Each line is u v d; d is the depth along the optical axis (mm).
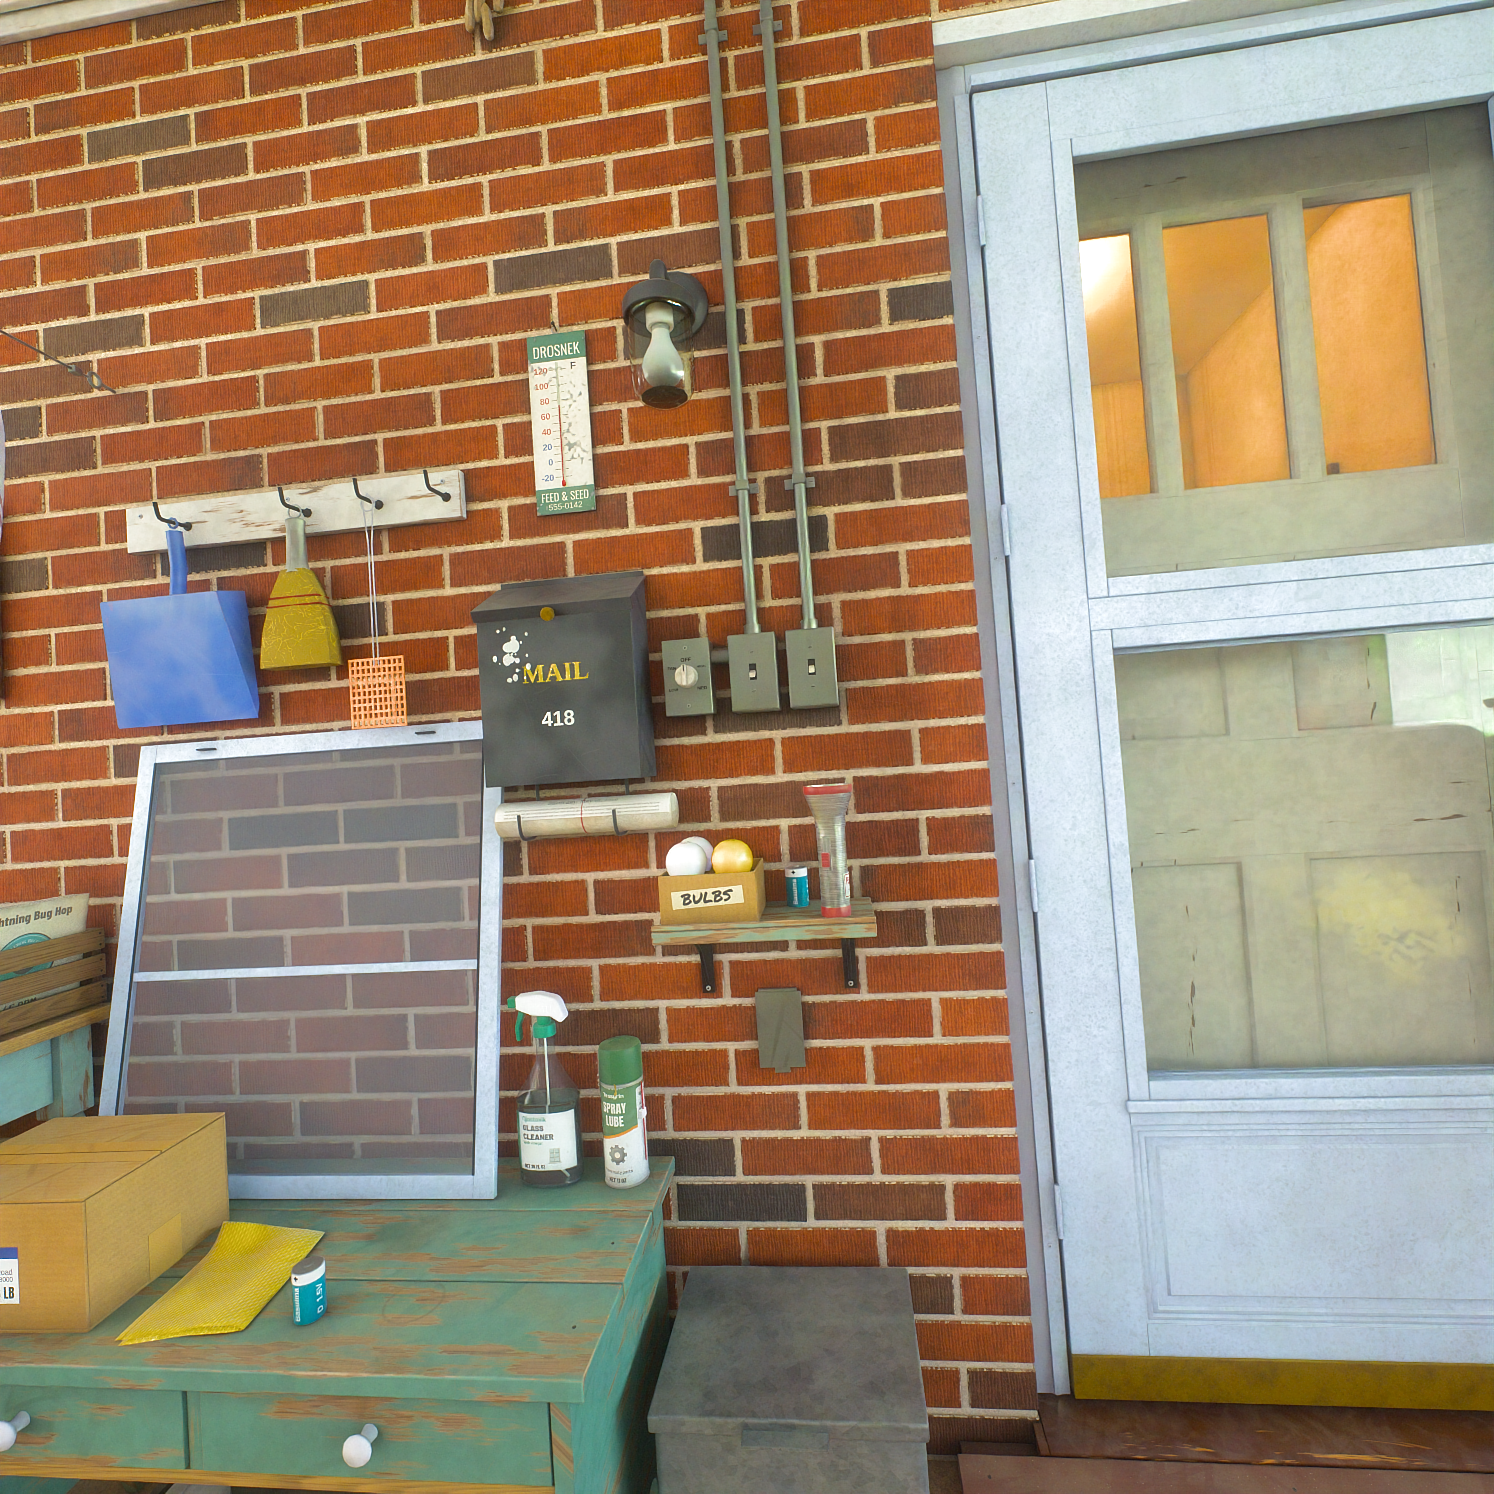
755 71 1190
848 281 1165
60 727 1311
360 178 1266
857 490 1157
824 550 1162
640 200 1208
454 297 1242
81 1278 857
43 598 1320
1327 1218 1090
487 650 1121
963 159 1188
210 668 1217
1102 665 1136
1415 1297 1075
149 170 1314
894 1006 1134
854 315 1164
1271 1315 1096
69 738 1308
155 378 1303
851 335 1167
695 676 1117
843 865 1011
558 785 1203
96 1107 1286
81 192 1328
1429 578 1088
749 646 1122
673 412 1194
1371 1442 1033
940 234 1154
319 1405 792
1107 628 1139
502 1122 1202
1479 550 1079
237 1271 938
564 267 1220
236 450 1283
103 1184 888
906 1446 834
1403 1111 1077
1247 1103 1093
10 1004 1148
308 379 1269
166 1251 960
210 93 1303
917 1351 930
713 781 1177
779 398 1174
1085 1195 1125
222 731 1277
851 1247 1134
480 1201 1066
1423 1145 1079
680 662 1134
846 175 1170
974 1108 1118
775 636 1136
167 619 1207
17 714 1320
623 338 1206
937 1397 1115
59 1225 860
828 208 1175
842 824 1013
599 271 1213
